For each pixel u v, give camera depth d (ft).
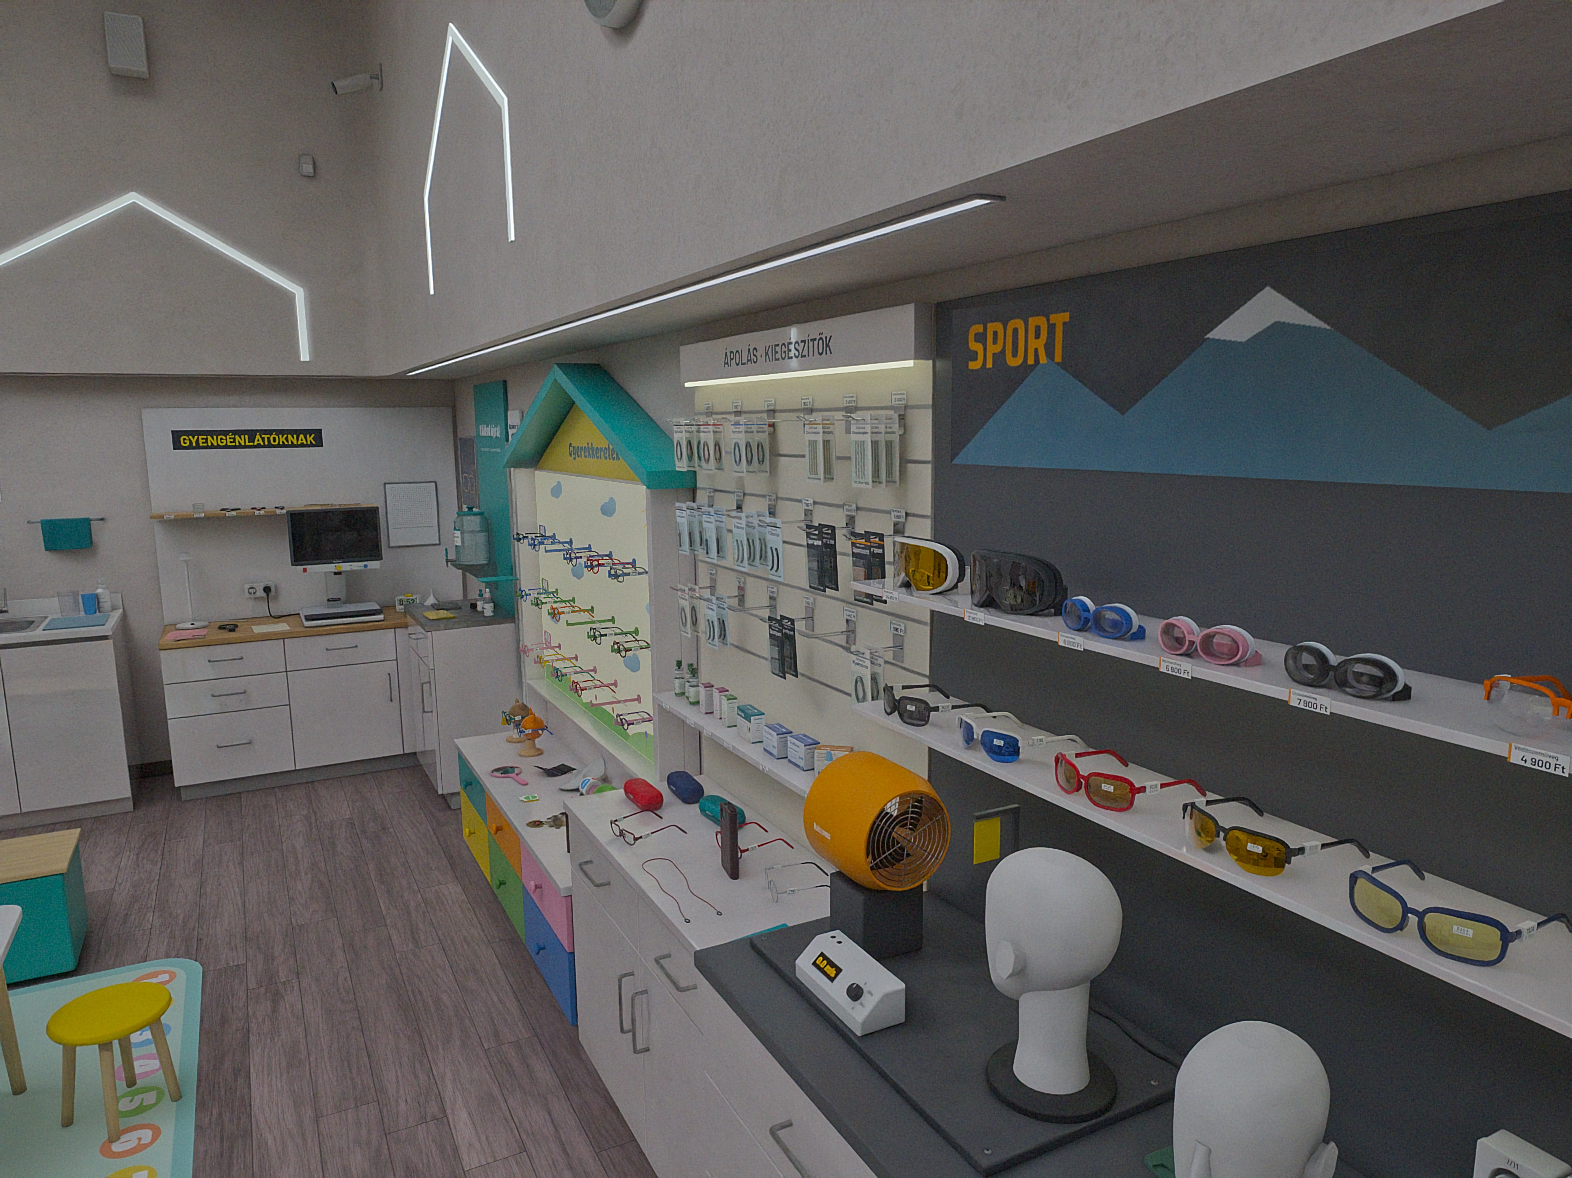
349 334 17.418
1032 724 5.637
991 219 4.527
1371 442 3.825
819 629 7.651
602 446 11.547
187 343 16.372
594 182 7.438
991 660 5.903
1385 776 3.890
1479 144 3.362
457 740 14.167
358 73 16.869
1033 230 4.801
